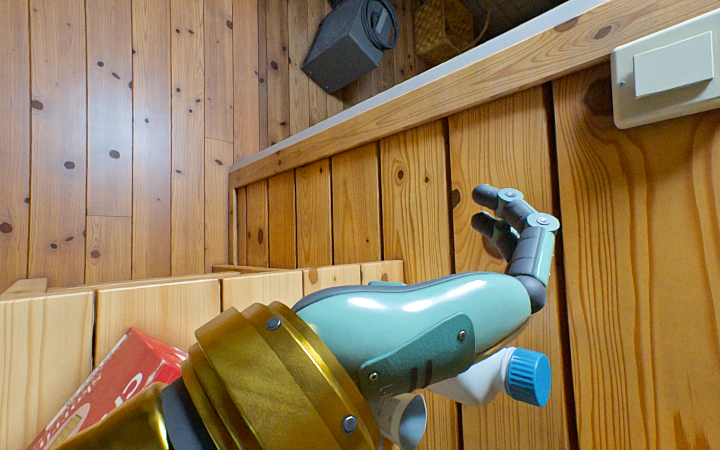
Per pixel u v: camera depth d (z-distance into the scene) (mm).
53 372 241
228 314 87
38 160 757
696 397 294
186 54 993
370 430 80
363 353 90
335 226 668
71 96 803
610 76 339
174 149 953
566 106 367
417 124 508
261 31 1178
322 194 702
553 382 373
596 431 345
